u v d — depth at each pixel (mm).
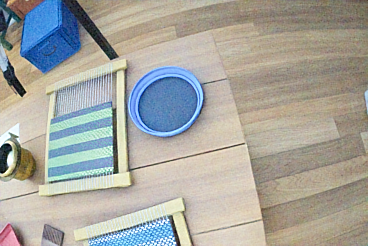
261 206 1221
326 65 1275
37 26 1534
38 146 708
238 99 1365
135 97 640
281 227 1172
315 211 1142
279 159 1245
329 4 1350
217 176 565
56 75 1749
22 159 619
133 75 675
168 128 612
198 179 573
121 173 588
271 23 1421
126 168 604
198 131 597
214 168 570
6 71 557
